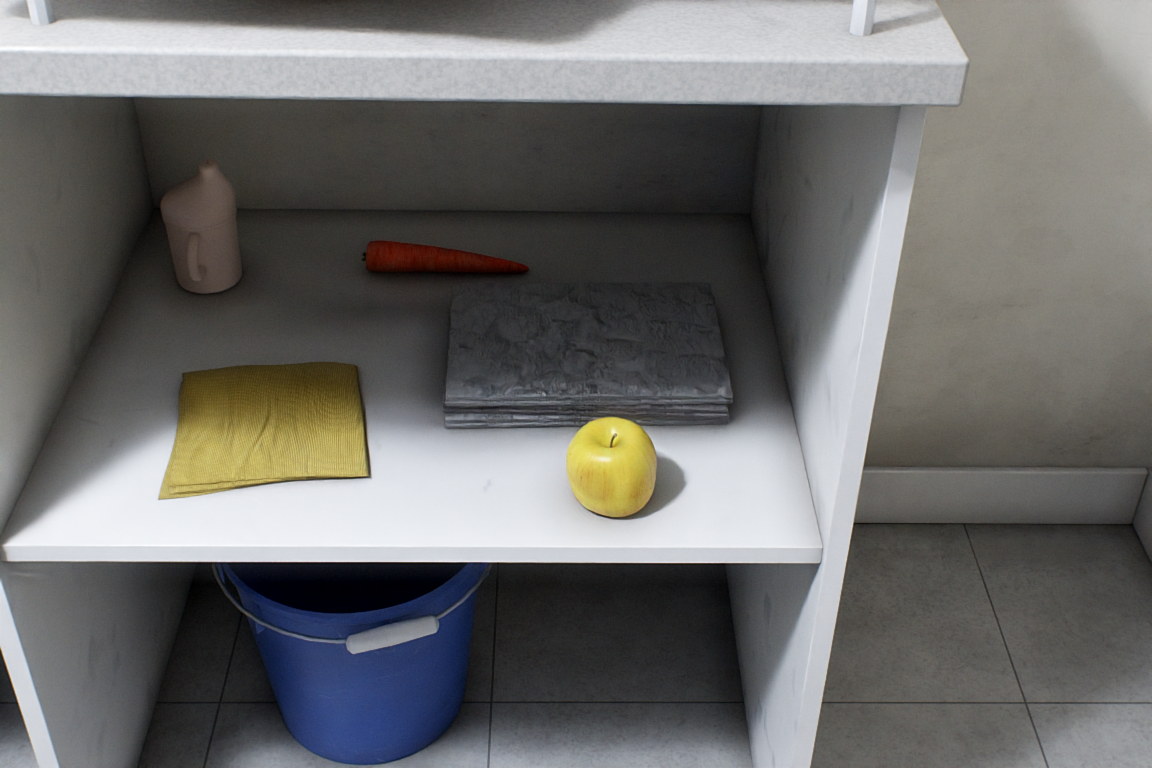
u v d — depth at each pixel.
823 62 0.842
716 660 1.656
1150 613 1.733
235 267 1.428
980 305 1.667
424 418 1.270
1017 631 1.704
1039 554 1.814
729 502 1.186
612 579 1.761
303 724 1.499
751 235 1.545
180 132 1.516
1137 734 1.581
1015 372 1.726
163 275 1.454
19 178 1.170
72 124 1.298
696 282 1.398
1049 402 1.754
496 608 1.716
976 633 1.700
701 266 1.490
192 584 1.738
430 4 0.894
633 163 1.547
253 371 1.289
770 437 1.259
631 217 1.571
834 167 1.110
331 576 1.632
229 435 1.234
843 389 1.070
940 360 1.713
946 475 1.807
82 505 1.167
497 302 1.360
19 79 0.839
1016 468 1.811
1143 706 1.613
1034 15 1.455
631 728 1.572
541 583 1.752
